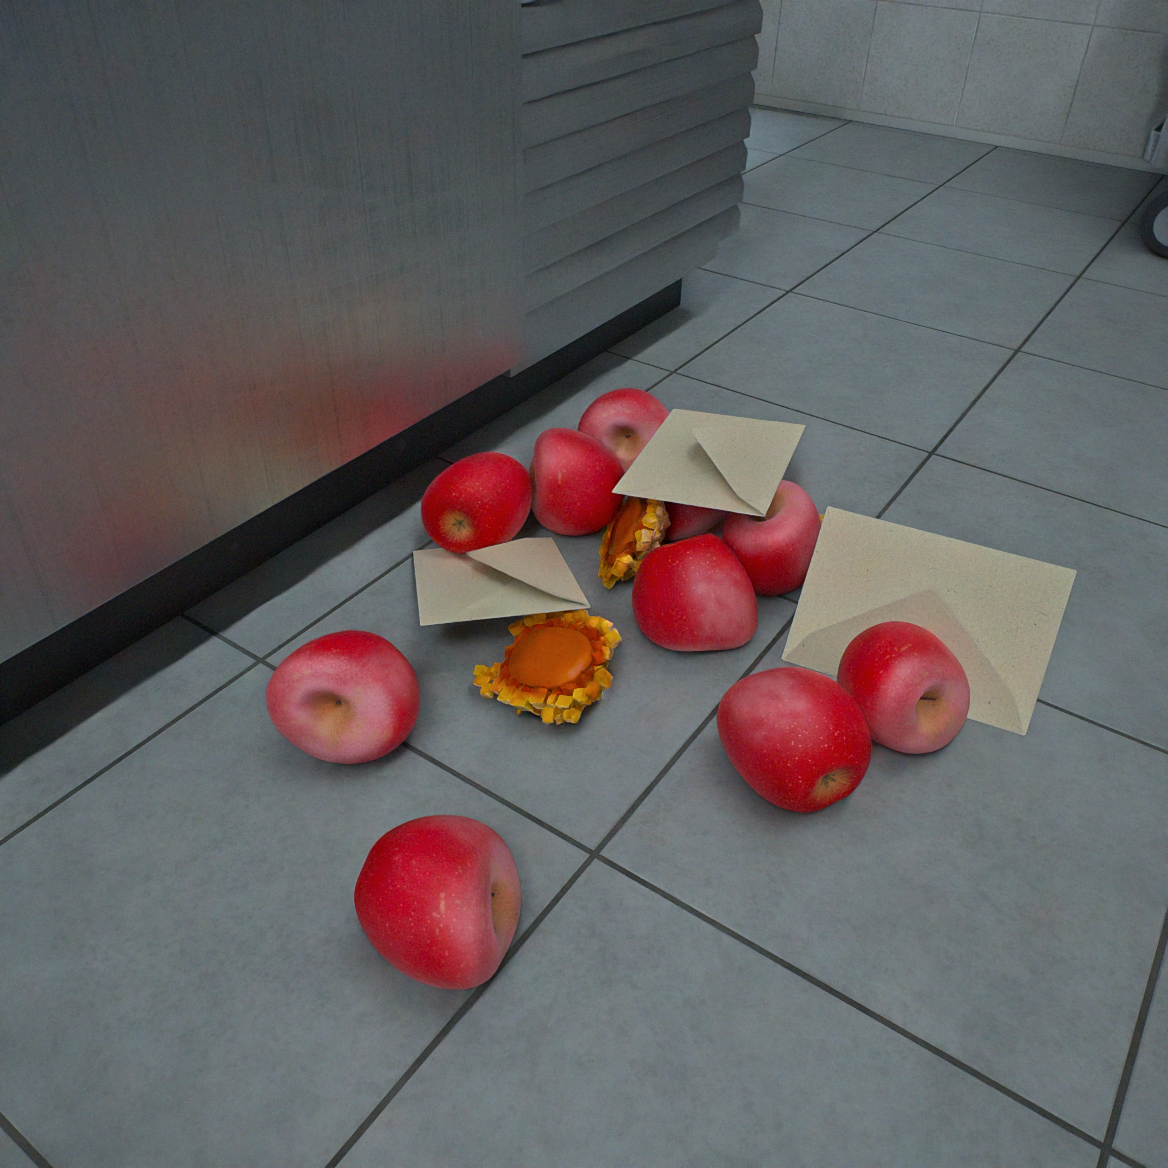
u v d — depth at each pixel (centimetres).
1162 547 89.0
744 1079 51.2
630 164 96.3
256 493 70.9
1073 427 106.1
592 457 83.4
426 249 76.1
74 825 63.1
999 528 90.9
